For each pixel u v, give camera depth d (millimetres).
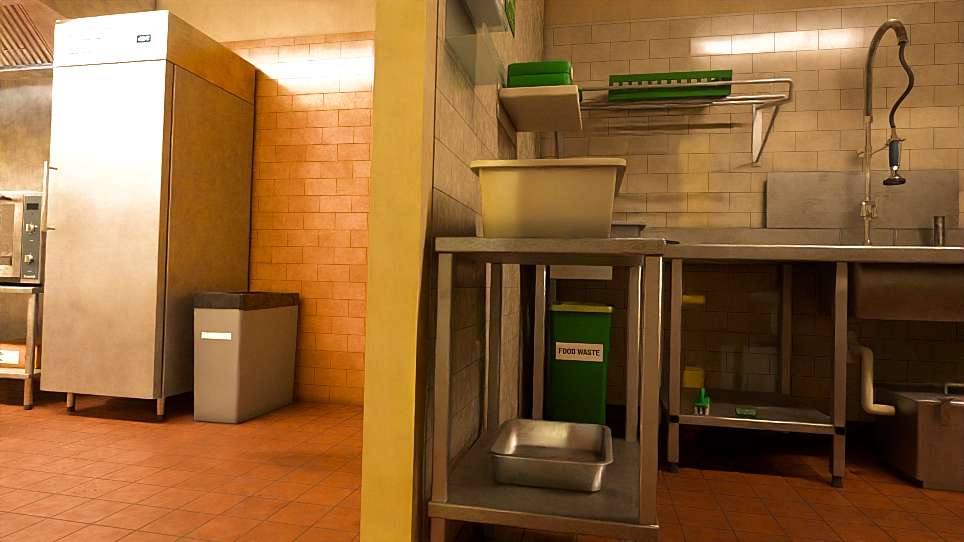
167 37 2659
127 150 2684
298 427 2669
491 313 1577
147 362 2631
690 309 2823
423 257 1060
